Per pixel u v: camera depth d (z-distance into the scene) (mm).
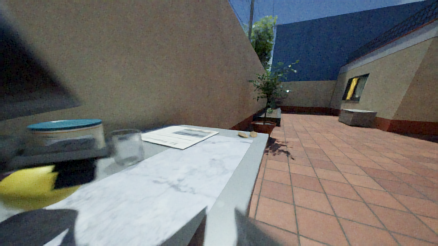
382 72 3869
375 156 1898
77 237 157
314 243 748
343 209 981
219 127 1689
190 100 1042
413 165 1653
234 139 530
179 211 194
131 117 639
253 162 346
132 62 601
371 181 1320
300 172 1462
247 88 2727
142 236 159
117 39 534
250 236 62
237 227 82
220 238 159
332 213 946
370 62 4505
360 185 1256
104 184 251
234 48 1703
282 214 932
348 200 1069
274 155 1883
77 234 160
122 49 556
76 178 125
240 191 239
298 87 7698
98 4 466
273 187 1211
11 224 172
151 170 301
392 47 3673
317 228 835
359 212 957
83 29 442
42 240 153
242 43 1958
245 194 231
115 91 559
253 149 432
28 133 378
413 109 3072
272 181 1298
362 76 4941
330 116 6084
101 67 503
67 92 63
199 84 1118
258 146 460
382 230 828
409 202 1057
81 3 429
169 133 582
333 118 5483
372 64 4382
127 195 224
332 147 2224
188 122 1067
